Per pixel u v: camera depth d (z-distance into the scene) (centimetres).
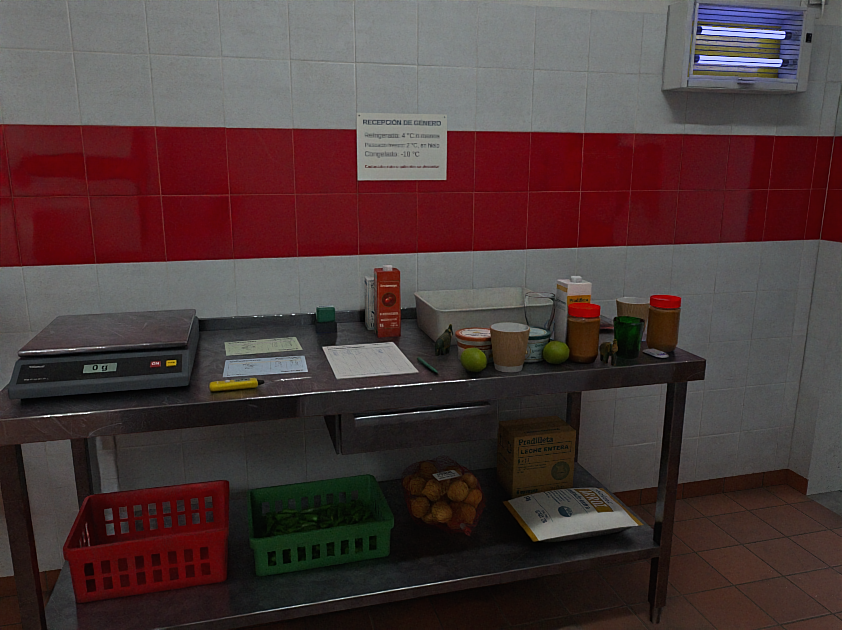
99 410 144.1
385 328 203.4
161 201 201.6
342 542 189.6
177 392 155.3
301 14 200.2
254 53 199.2
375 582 179.7
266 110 203.5
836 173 259.1
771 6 226.7
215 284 211.0
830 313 265.4
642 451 268.5
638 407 263.3
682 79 224.8
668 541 197.0
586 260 243.1
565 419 255.8
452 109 218.2
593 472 264.6
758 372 275.0
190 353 164.2
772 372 276.9
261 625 202.7
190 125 199.0
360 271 222.2
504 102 222.2
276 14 198.4
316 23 201.8
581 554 192.7
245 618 167.1
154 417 147.1
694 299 258.9
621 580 224.9
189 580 176.9
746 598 215.8
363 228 219.3
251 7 196.2
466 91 218.1
